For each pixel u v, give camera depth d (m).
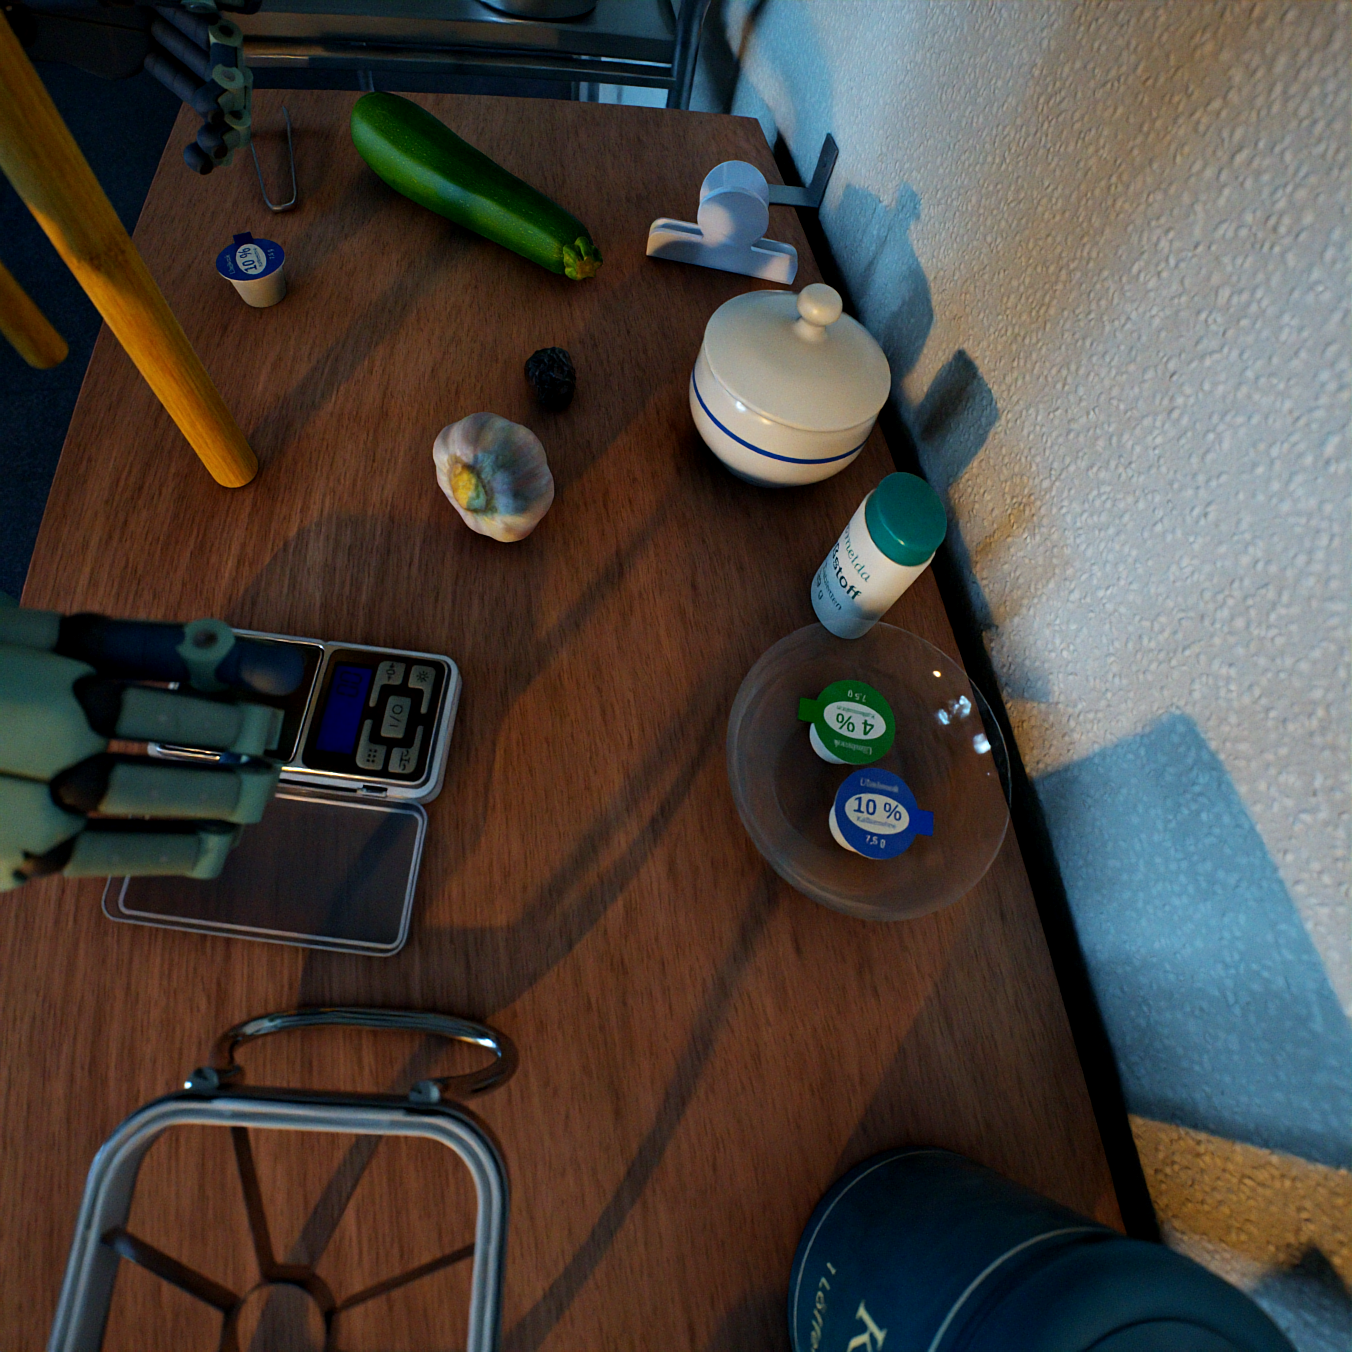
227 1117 0.155
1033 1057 0.265
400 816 0.262
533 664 0.297
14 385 1.269
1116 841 0.269
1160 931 0.248
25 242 1.428
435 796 0.265
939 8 0.317
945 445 0.366
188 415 0.257
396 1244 0.204
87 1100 0.203
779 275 0.425
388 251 0.386
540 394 0.338
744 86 0.597
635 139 0.479
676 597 0.323
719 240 0.401
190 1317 0.185
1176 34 0.201
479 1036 0.227
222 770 0.165
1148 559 0.244
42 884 0.226
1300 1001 0.194
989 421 0.327
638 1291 0.211
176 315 0.341
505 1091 0.230
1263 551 0.199
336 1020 0.222
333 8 0.523
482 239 0.404
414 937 0.245
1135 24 0.215
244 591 0.286
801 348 0.292
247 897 0.239
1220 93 0.191
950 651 0.338
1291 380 0.184
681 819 0.281
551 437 0.348
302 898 0.243
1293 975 0.197
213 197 0.383
